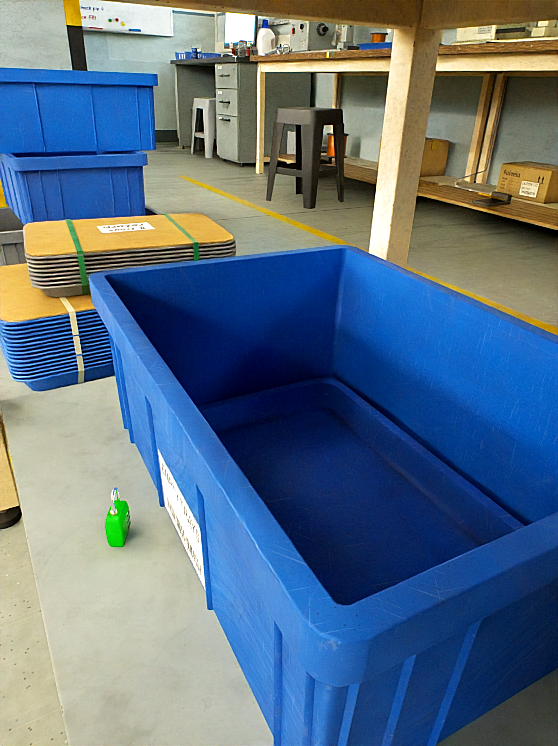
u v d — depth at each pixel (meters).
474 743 0.369
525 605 0.320
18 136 1.421
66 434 0.674
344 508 0.560
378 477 0.607
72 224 1.261
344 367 0.792
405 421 0.686
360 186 3.592
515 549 0.260
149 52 5.358
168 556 0.506
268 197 3.042
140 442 0.616
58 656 0.415
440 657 0.297
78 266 1.084
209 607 0.454
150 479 0.603
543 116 2.705
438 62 2.356
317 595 0.233
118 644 0.426
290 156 3.914
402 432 0.635
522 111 2.798
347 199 3.162
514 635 0.336
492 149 2.973
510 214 2.292
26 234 1.174
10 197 1.666
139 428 0.599
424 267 1.999
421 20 0.753
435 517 0.553
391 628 0.221
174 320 0.667
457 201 2.524
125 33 5.188
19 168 1.362
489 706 0.382
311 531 0.530
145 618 0.447
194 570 0.492
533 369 0.503
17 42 1.778
